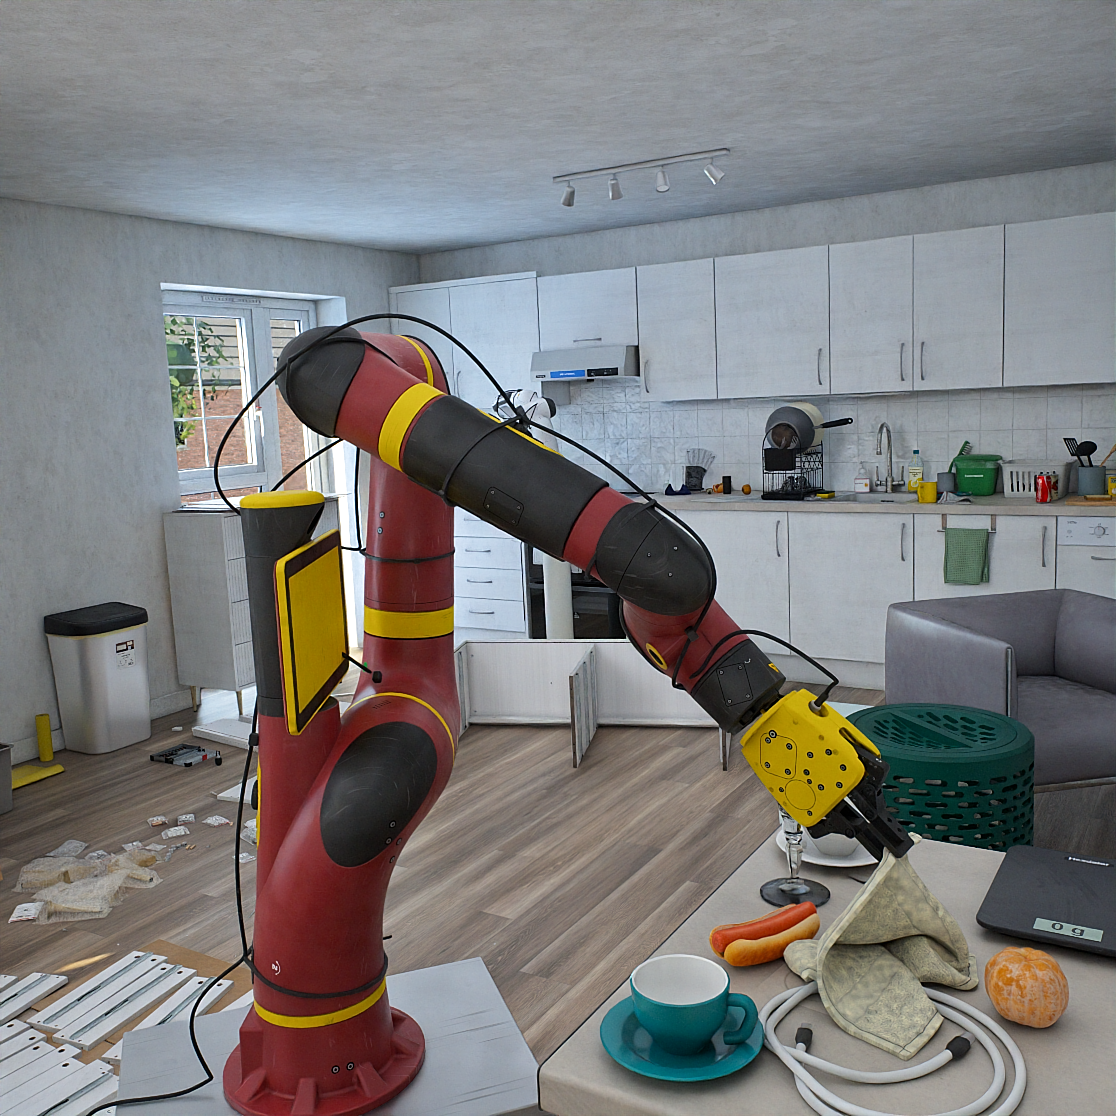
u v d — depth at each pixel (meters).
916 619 3.566
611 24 2.817
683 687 1.098
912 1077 0.893
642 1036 0.963
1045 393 5.225
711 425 6.125
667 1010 0.908
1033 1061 0.913
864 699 5.173
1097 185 5.003
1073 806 3.791
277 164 4.253
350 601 6.763
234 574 5.209
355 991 1.114
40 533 4.858
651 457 6.344
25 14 2.579
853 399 5.697
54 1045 2.620
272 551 1.065
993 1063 0.913
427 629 1.267
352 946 1.101
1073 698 3.348
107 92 3.220
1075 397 5.162
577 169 4.592
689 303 5.757
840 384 5.407
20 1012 2.768
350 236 6.133
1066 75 3.509
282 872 1.090
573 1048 0.958
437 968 1.364
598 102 3.558
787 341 5.514
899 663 3.680
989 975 0.974
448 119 3.687
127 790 4.381
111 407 5.141
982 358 5.054
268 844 1.106
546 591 5.693
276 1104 1.098
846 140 4.284
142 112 3.447
